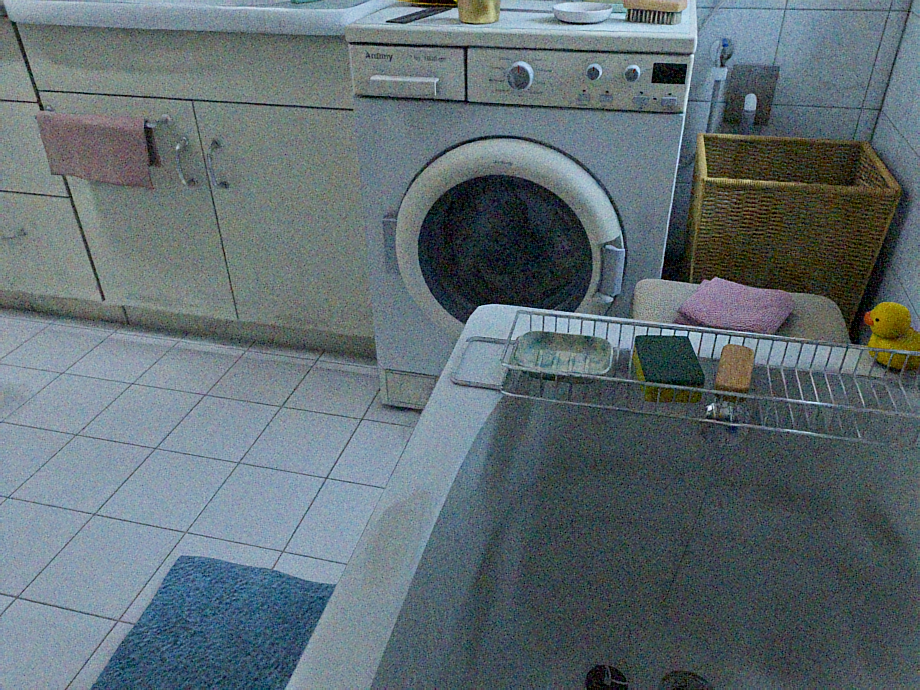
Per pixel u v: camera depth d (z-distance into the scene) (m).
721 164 1.713
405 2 1.486
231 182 1.685
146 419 1.723
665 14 1.221
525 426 0.919
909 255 1.362
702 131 1.775
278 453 1.614
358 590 0.618
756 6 1.611
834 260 1.515
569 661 1.009
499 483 0.891
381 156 1.400
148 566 1.354
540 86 1.254
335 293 1.777
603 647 1.026
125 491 1.521
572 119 1.274
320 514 1.458
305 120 1.558
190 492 1.516
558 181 1.289
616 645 1.029
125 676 1.155
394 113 1.348
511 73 1.234
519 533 0.981
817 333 1.072
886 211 1.397
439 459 0.755
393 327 1.607
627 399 0.806
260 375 1.868
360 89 1.336
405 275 1.474
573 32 1.198
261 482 1.538
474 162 1.310
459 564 0.782
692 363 0.831
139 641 1.205
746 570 1.025
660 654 1.016
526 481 0.962
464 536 0.790
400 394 1.706
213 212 1.741
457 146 1.360
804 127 1.715
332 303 1.795
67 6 1.519
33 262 1.973
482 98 1.289
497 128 1.315
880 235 1.440
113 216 1.823
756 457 0.958
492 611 0.933
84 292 1.984
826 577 0.984
